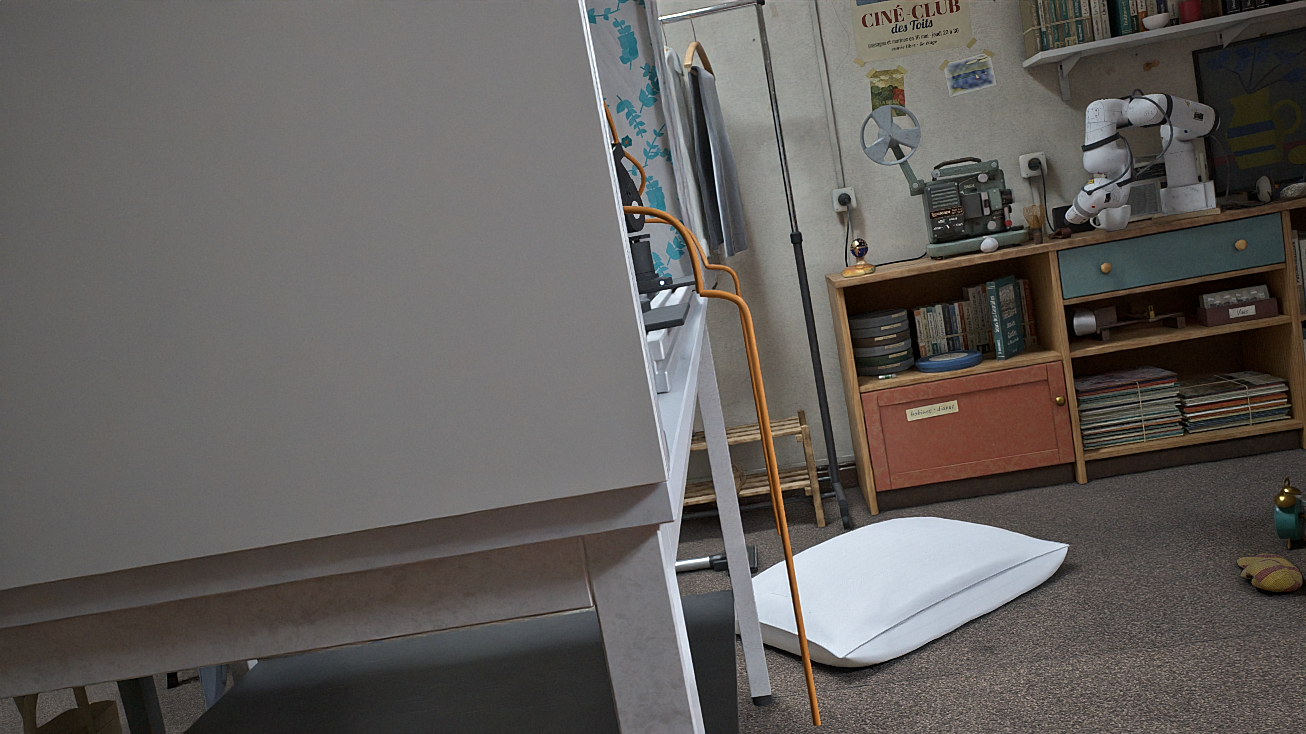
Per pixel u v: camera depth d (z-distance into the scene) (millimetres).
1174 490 2950
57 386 523
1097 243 3363
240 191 505
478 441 513
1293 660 1904
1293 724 1702
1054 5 3200
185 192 506
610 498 519
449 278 504
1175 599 2246
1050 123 3381
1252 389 3131
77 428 525
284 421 518
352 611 546
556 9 484
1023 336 3352
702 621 1969
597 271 499
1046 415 3145
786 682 2188
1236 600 2189
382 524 522
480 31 488
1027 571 2438
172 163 505
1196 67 3304
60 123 506
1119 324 3221
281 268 508
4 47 502
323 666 2100
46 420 526
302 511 524
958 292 3457
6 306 519
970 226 3247
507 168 495
